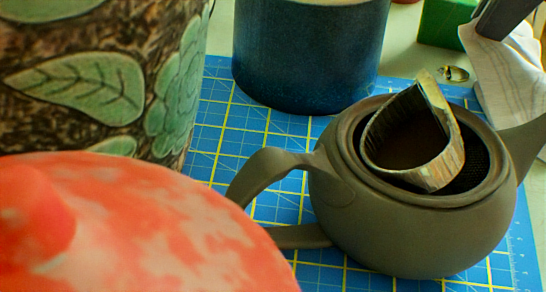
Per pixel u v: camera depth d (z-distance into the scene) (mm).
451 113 375
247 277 183
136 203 183
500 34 493
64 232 157
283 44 463
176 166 346
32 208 150
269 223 425
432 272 372
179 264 172
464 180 405
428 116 434
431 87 377
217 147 470
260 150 370
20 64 254
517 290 391
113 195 182
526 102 482
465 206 359
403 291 391
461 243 360
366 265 386
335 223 381
